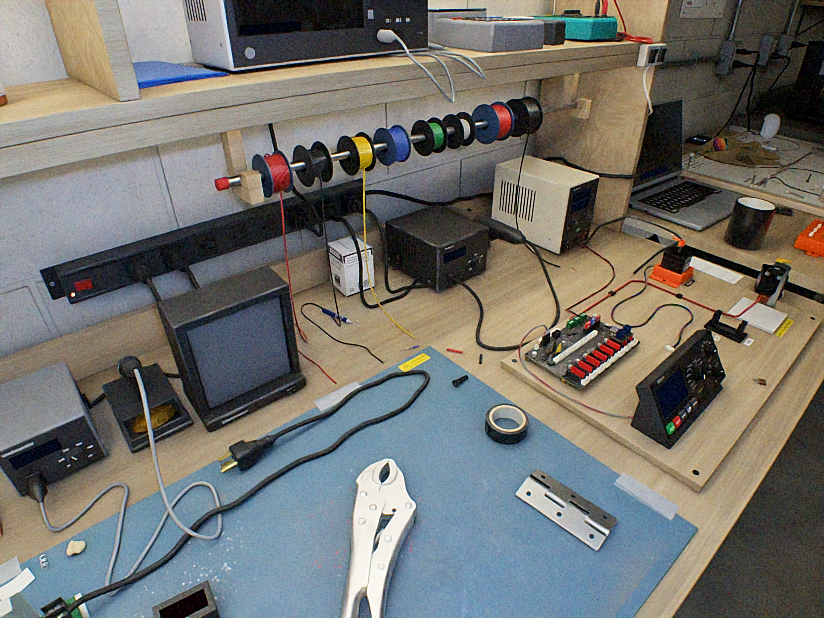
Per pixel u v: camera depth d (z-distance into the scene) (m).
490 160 1.148
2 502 0.531
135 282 0.700
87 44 0.418
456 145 0.814
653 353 0.738
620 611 0.438
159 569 0.471
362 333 0.804
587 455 0.591
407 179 1.007
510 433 0.597
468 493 0.548
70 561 0.474
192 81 0.479
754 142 1.576
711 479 0.560
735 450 0.595
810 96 1.952
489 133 0.854
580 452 0.595
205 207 0.757
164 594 0.450
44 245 0.631
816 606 1.222
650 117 1.265
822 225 1.102
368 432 0.624
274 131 0.779
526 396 0.681
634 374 0.698
